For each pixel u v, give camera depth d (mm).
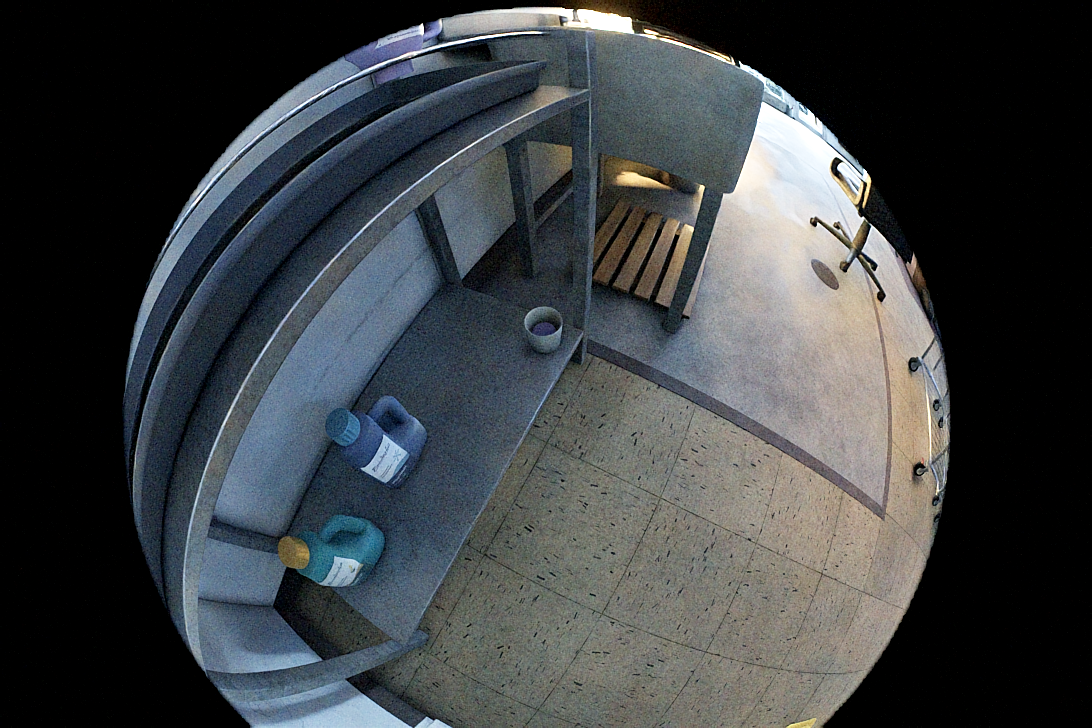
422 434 713
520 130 243
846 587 651
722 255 1109
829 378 906
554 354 801
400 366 821
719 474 836
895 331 971
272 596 666
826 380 904
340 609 765
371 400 794
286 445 624
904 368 892
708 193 522
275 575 672
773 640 648
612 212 1161
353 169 175
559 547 807
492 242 1024
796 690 548
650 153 498
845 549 700
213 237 226
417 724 581
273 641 520
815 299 1030
